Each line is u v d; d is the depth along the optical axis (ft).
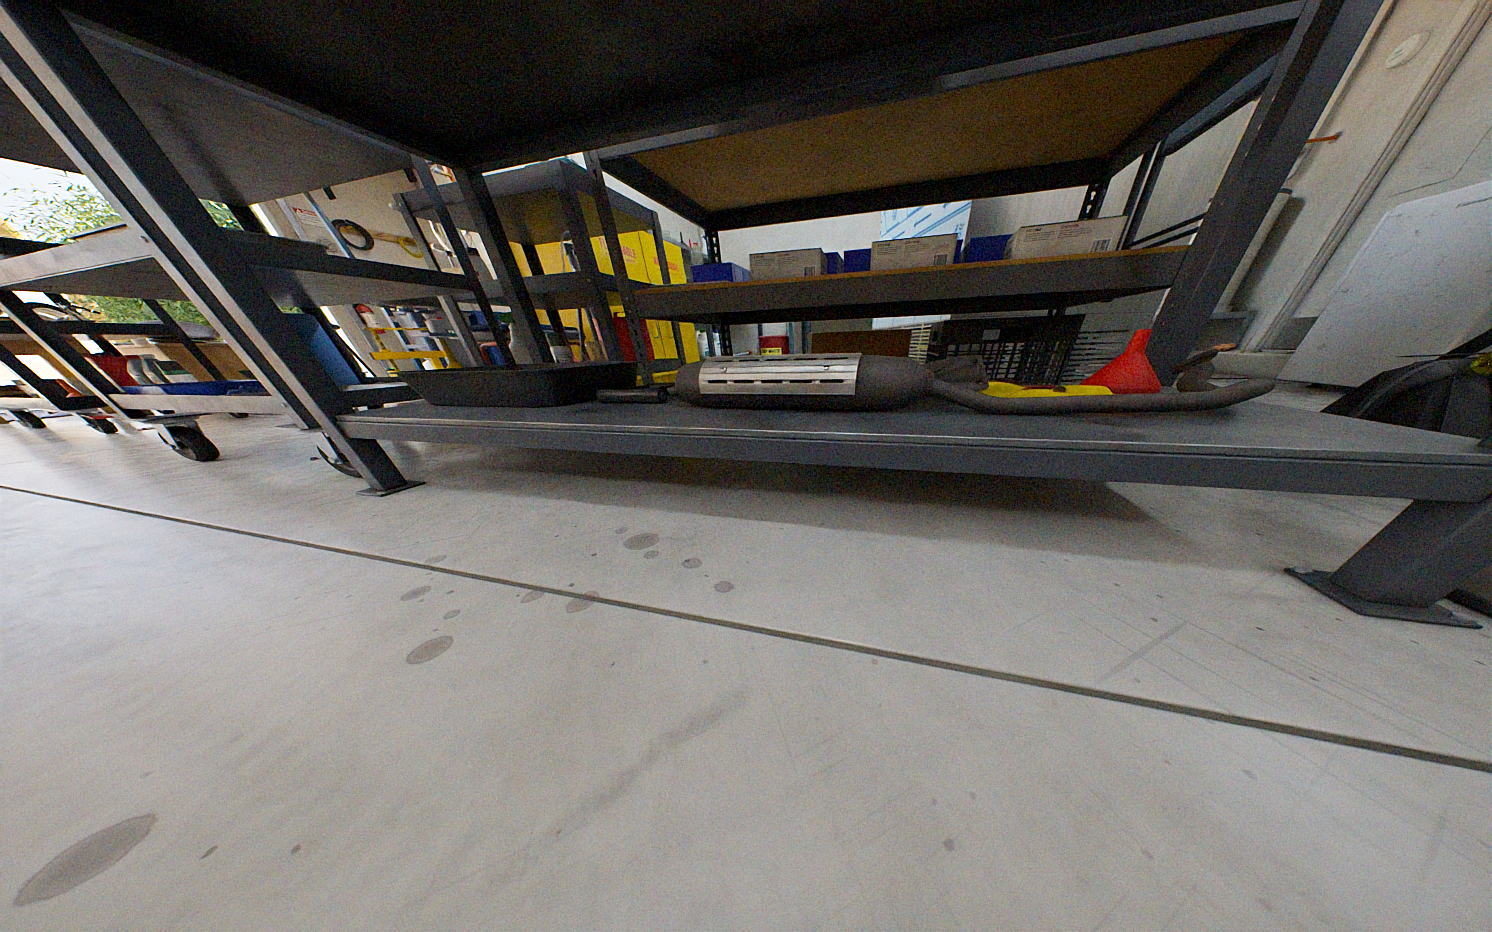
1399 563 1.044
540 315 6.373
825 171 3.238
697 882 0.582
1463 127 5.172
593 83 1.898
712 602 1.217
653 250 6.932
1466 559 0.974
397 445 3.513
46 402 4.322
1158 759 0.728
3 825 0.683
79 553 1.672
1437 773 0.691
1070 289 2.278
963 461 1.208
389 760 0.772
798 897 0.562
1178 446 1.034
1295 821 0.630
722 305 2.890
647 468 2.599
